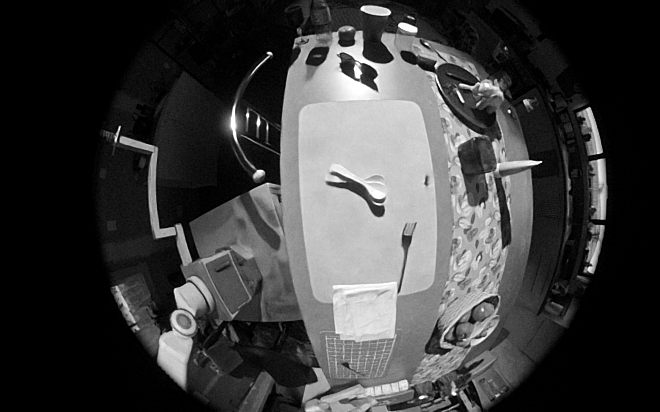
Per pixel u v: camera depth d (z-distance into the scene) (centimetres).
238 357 49.7
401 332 30.6
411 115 32.7
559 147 34.3
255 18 113.2
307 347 115.9
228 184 122.9
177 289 16.3
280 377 40.0
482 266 31.6
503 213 32.2
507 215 32.2
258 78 127.4
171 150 59.1
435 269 31.7
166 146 53.2
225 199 122.3
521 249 31.9
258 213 46.9
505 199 32.4
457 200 32.3
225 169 123.4
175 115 55.5
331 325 31.0
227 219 46.7
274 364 43.2
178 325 8.7
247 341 114.2
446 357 29.9
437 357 30.0
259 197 47.1
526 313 46.1
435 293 31.4
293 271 31.5
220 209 46.8
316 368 108.3
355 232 31.7
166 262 61.0
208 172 105.5
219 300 25.2
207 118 95.3
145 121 29.1
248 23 109.7
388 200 31.9
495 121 31.9
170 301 44.8
